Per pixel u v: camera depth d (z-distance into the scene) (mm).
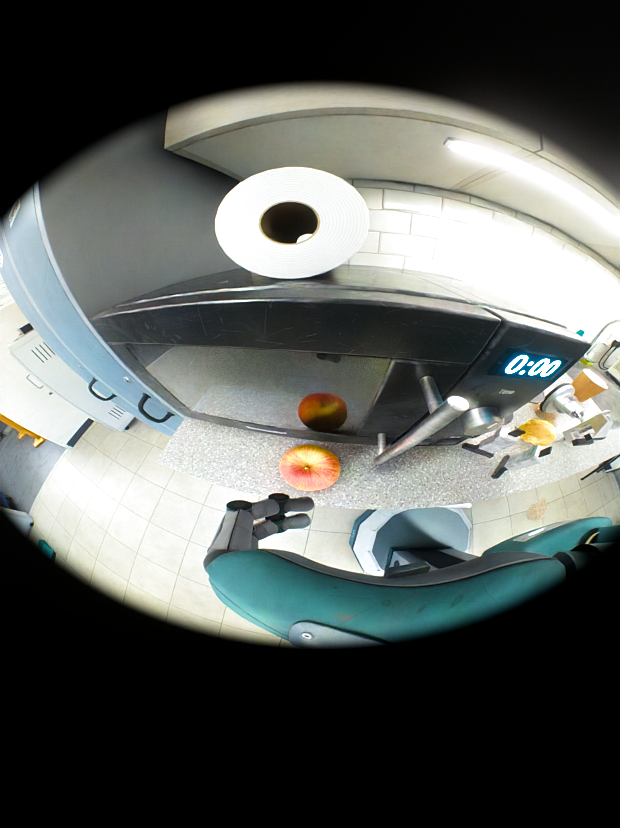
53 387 456
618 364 288
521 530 345
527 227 219
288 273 122
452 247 346
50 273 66
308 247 106
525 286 363
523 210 175
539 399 202
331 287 104
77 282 95
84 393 663
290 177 61
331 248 107
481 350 90
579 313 342
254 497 734
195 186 161
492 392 118
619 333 289
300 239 397
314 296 84
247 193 68
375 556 339
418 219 305
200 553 373
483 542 371
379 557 333
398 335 91
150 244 168
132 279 169
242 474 209
